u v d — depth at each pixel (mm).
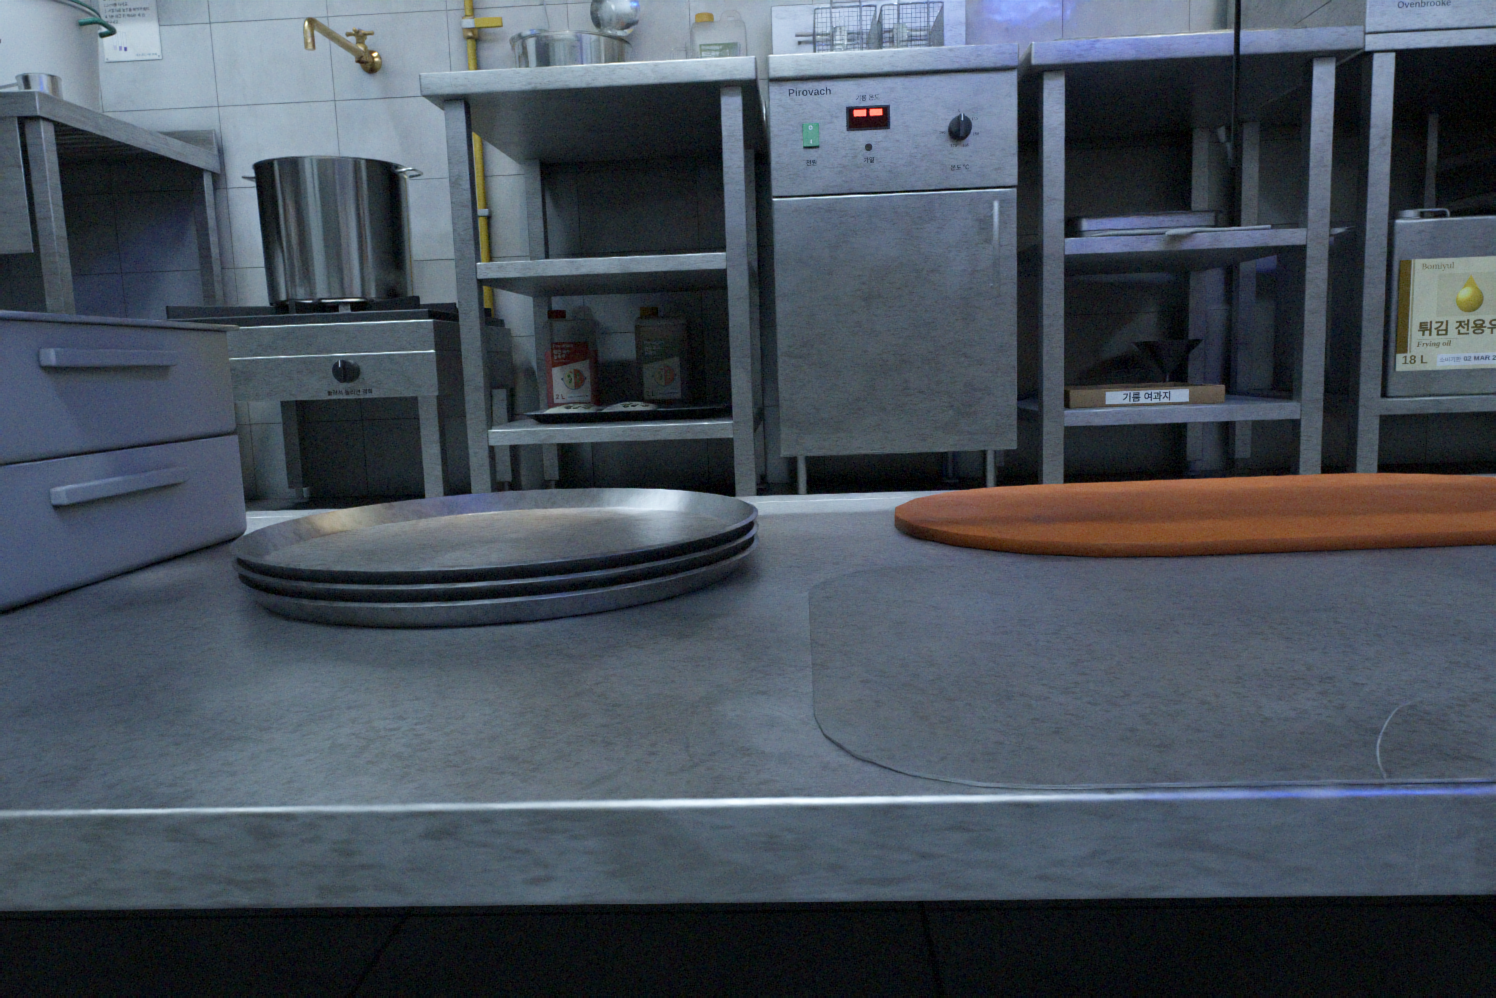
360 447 2778
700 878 283
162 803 291
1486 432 2642
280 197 2223
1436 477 799
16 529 552
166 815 288
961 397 1996
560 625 476
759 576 568
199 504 721
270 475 2800
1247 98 2214
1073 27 2558
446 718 354
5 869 292
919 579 539
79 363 591
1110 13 2550
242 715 365
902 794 279
